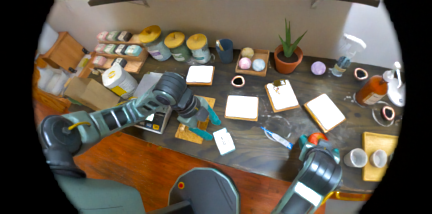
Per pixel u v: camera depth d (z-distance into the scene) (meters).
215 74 0.774
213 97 0.715
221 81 0.748
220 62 0.804
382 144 0.485
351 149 0.512
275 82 0.638
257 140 0.594
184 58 0.820
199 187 1.111
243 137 0.608
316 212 1.087
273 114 0.629
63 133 0.274
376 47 0.565
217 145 0.585
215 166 1.403
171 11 0.722
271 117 0.625
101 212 0.239
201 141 0.626
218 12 0.662
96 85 0.678
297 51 0.660
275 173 0.529
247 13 0.629
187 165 1.450
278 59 0.634
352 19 0.510
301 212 0.285
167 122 0.698
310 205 0.286
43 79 1.184
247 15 0.637
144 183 1.432
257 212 1.174
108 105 0.753
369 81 0.506
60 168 0.223
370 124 0.534
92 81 0.656
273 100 0.605
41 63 1.684
